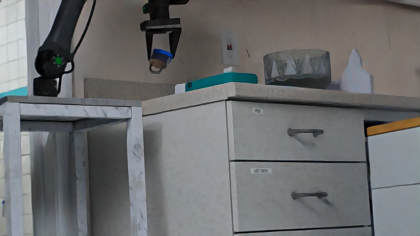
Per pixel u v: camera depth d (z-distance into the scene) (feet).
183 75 10.498
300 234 8.507
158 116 8.826
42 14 9.557
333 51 12.123
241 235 8.059
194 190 8.440
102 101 8.290
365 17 12.609
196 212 8.410
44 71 8.615
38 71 8.669
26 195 18.725
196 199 8.417
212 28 10.854
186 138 8.541
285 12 11.649
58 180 9.293
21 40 19.075
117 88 9.809
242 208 8.103
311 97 8.688
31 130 8.986
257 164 8.275
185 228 8.503
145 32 10.232
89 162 9.547
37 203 9.418
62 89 9.431
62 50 8.636
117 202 9.204
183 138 8.570
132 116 8.440
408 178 7.676
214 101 8.290
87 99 8.212
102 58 9.834
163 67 9.491
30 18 9.638
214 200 8.255
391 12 12.973
